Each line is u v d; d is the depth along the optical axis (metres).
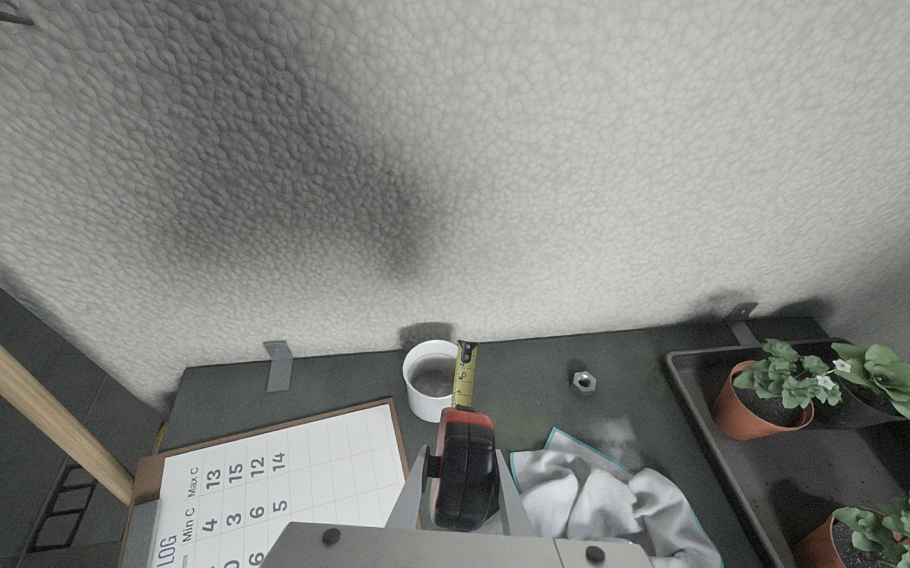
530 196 0.442
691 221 0.500
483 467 0.232
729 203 0.485
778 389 0.462
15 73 0.302
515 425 0.560
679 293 0.612
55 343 1.681
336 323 0.570
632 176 0.438
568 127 0.386
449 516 0.230
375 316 0.568
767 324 0.684
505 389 0.595
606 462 0.529
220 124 0.345
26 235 0.405
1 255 0.420
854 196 0.501
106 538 1.252
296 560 0.128
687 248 0.537
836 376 0.527
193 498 0.485
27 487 1.338
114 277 0.459
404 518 0.183
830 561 0.412
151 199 0.391
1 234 0.401
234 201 0.403
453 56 0.327
